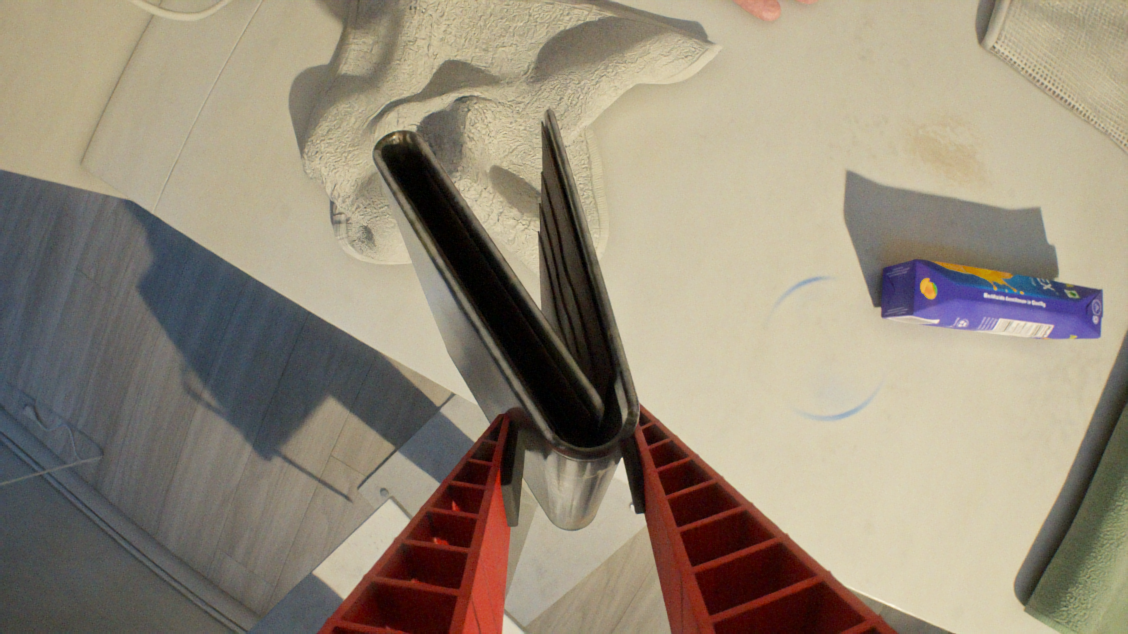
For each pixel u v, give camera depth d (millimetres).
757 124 376
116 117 401
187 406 1333
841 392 374
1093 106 358
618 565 1281
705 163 378
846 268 373
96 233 1348
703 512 92
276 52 392
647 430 119
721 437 378
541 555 1277
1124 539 322
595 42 368
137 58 400
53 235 1358
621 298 381
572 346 146
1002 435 367
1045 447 365
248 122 394
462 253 136
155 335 1337
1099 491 342
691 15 377
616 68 345
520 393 101
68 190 1354
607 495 1269
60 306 1357
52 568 1036
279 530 1322
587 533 1272
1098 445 362
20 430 1340
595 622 1285
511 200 346
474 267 131
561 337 161
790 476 376
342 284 390
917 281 323
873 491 373
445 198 124
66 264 1355
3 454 1235
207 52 396
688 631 66
